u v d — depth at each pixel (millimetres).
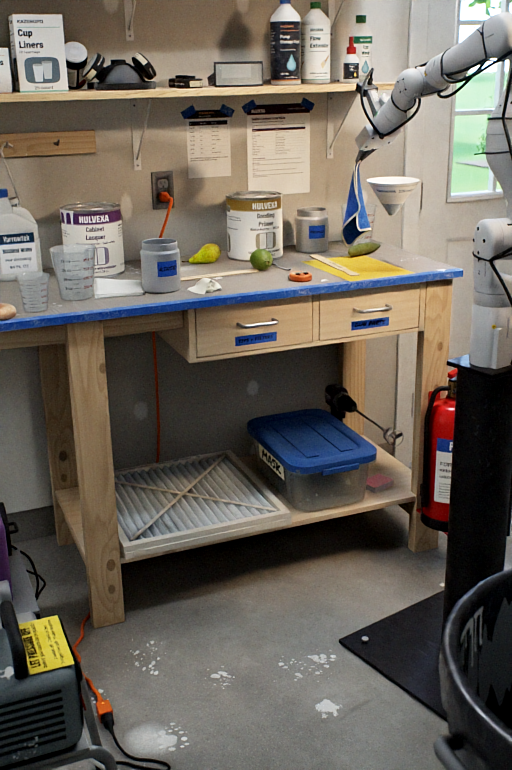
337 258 2790
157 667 2377
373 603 2637
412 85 2162
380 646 2423
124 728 2163
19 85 2416
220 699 2254
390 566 2826
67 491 2902
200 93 2506
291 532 3038
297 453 2744
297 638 2485
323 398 3279
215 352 2421
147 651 2442
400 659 2370
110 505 2442
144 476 2929
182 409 3081
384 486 2876
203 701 2248
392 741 2107
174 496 2800
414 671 2323
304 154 2964
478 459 2148
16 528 2254
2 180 2638
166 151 2793
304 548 2938
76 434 2345
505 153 1950
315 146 2971
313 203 3030
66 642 1654
